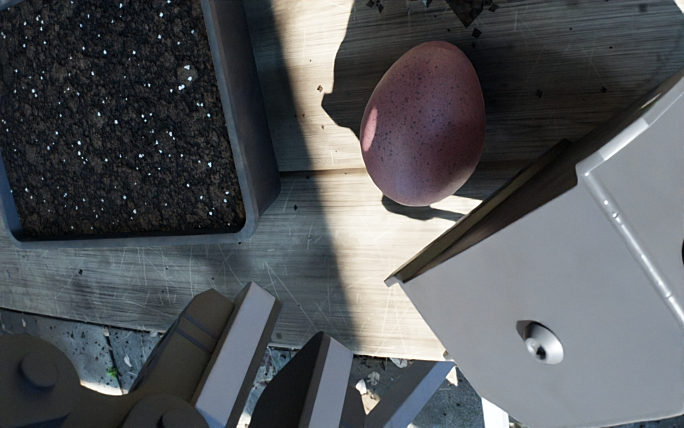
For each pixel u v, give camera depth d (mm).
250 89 412
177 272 497
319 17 403
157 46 409
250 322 118
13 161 498
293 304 454
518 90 358
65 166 470
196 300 120
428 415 1383
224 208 409
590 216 190
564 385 234
